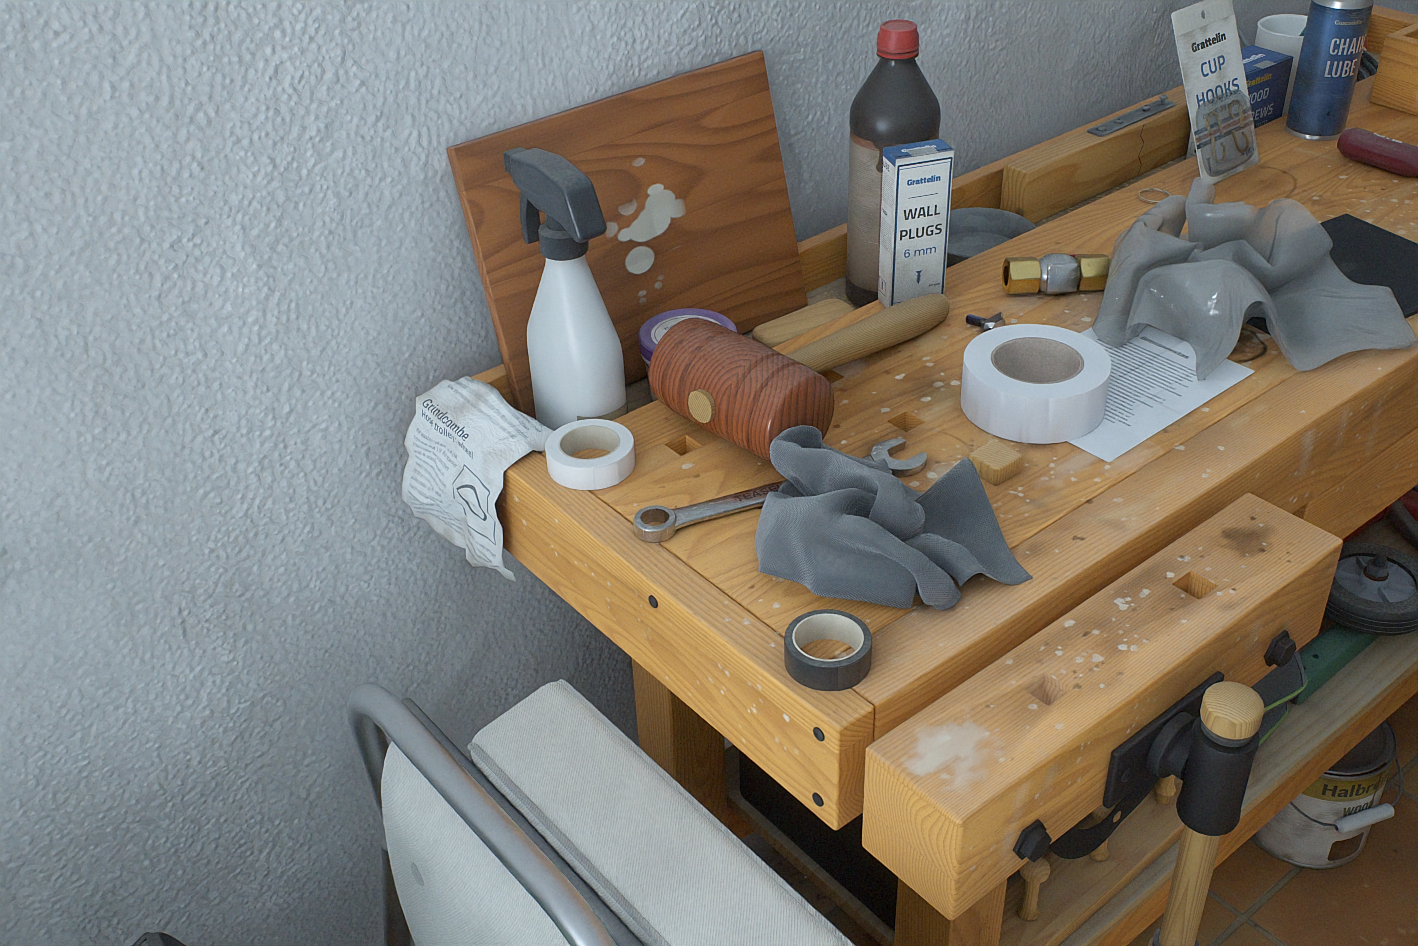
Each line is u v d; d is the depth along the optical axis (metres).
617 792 0.937
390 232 1.070
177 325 0.995
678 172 1.184
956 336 1.160
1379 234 1.274
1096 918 1.252
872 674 0.845
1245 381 1.092
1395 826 1.831
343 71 0.991
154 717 1.122
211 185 0.967
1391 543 1.659
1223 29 1.368
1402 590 1.475
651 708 1.286
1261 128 1.486
